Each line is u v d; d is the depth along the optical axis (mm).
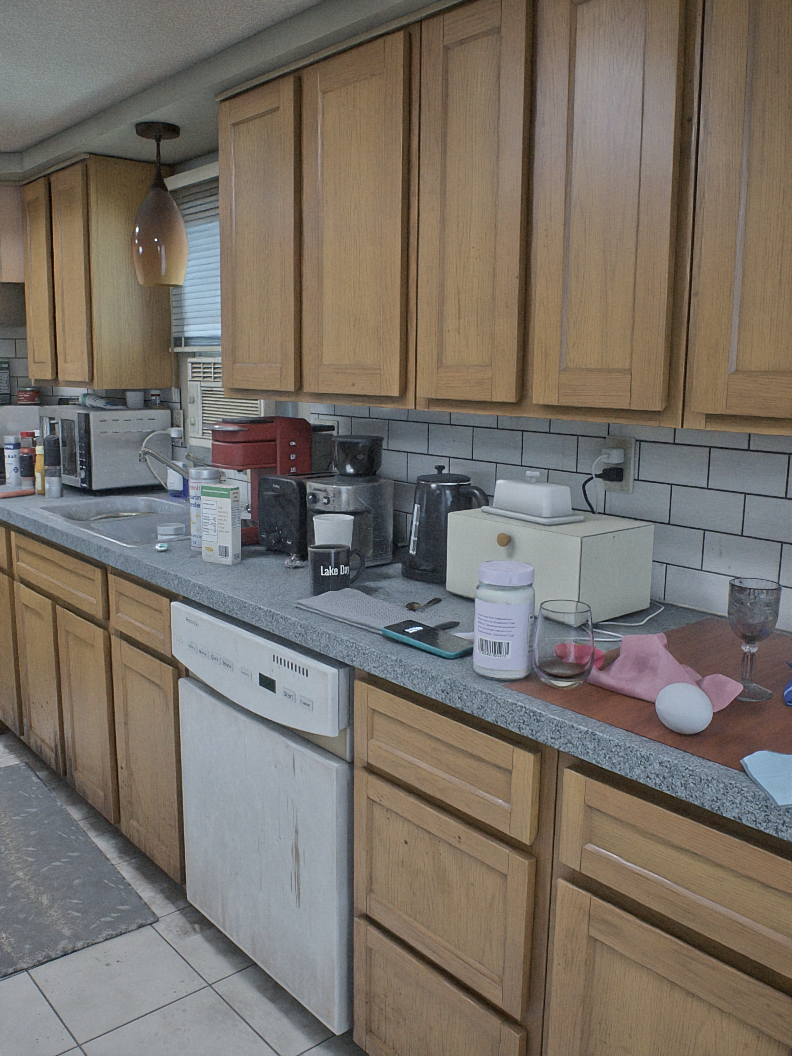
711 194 1292
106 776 2466
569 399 1526
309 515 2141
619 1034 1197
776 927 1008
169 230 2578
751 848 1015
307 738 1726
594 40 1419
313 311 2040
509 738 1312
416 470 2313
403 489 2358
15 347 3774
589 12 1420
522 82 1527
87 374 3033
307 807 1700
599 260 1459
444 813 1426
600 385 1475
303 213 2067
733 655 1464
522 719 1249
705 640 1545
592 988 1226
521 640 1329
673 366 1393
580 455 1917
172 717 2110
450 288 1719
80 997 1963
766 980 1038
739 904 1041
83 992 1980
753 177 1249
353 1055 1813
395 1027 1583
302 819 1718
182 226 2619
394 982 1571
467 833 1376
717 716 1204
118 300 3043
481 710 1308
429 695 1391
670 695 1134
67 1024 1878
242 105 2173
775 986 1030
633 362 1423
